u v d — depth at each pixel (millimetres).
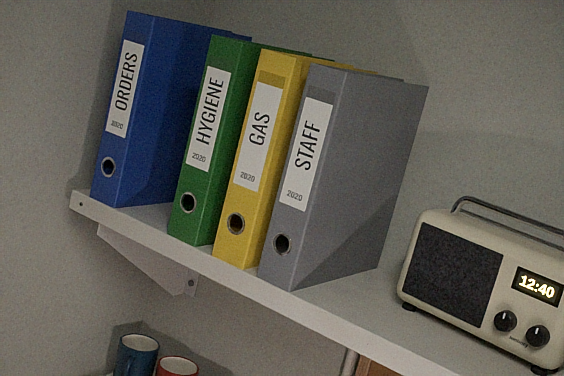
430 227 1147
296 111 1165
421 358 1023
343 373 1403
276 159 1161
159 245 1269
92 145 1426
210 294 1593
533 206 1228
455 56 1290
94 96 1393
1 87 1236
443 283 1134
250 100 1161
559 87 1200
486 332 1095
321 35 1429
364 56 1382
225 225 1195
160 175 1403
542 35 1212
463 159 1289
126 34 1295
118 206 1335
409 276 1169
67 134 1372
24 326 1436
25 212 1354
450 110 1298
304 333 1472
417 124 1315
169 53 1319
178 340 1645
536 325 1041
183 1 1493
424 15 1317
